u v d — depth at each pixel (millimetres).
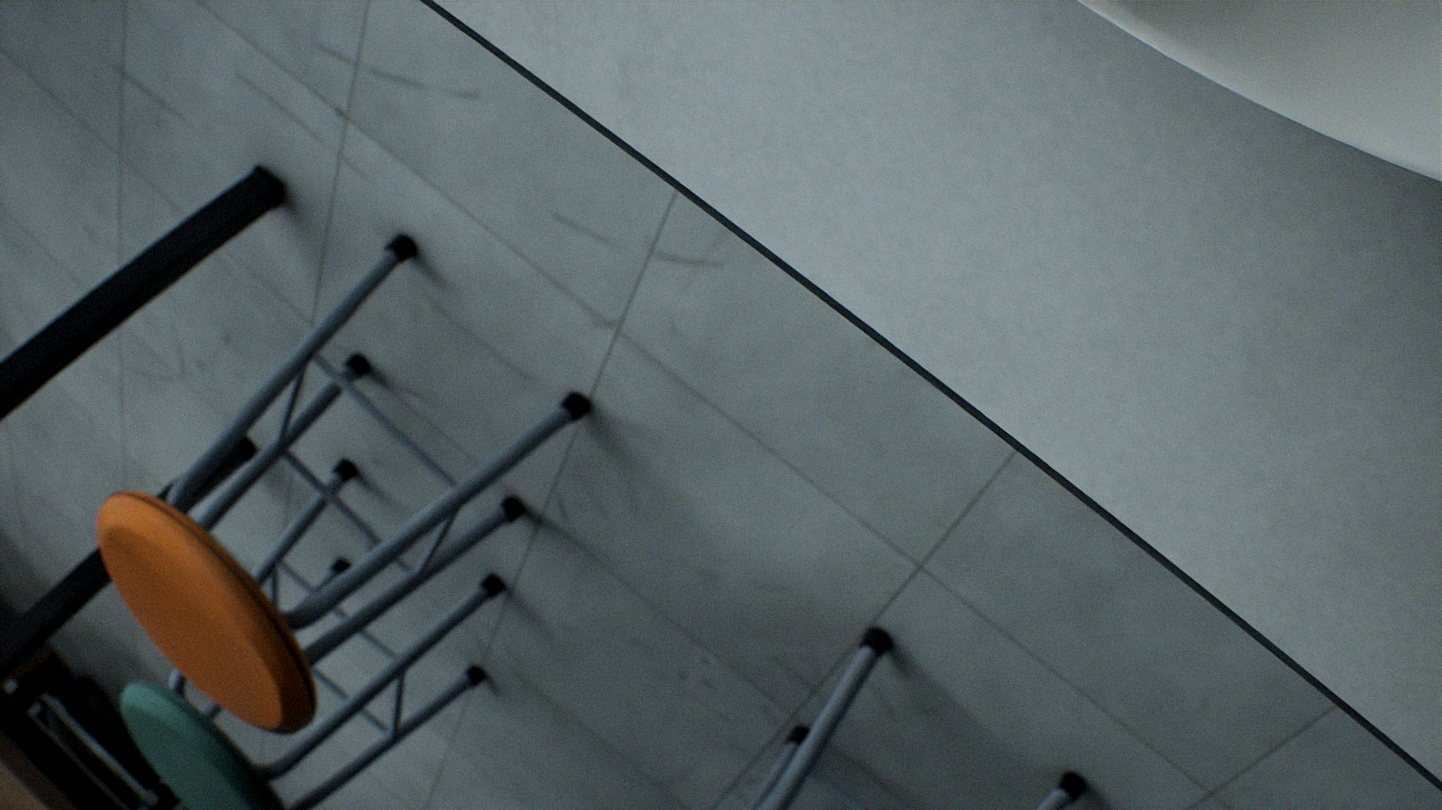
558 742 2397
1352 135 233
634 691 2160
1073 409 345
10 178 2405
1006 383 352
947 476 1549
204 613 1595
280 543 2159
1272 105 240
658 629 2025
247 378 2285
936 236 339
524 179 1649
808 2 321
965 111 315
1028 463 1475
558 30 367
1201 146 287
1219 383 317
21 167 2355
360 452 2208
